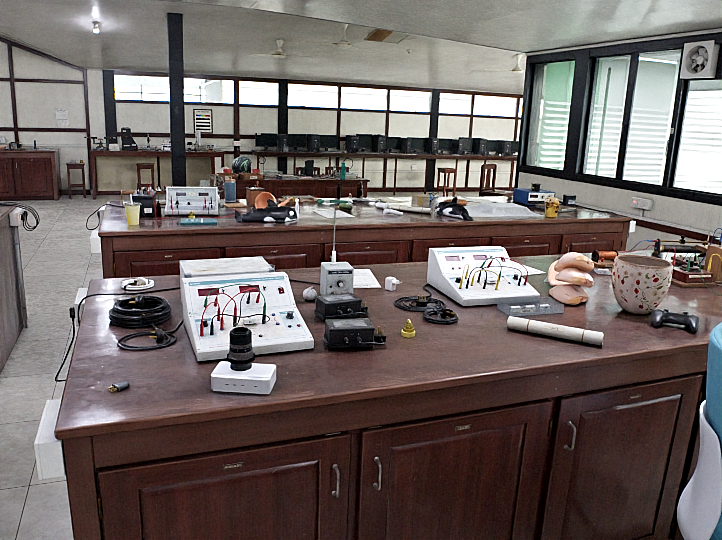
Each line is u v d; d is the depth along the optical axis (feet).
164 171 37.190
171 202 12.680
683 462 6.684
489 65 36.935
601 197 19.794
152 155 34.808
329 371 5.209
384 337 5.915
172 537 4.589
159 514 4.501
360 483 5.122
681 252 10.504
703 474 4.943
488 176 31.121
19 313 13.488
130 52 31.765
